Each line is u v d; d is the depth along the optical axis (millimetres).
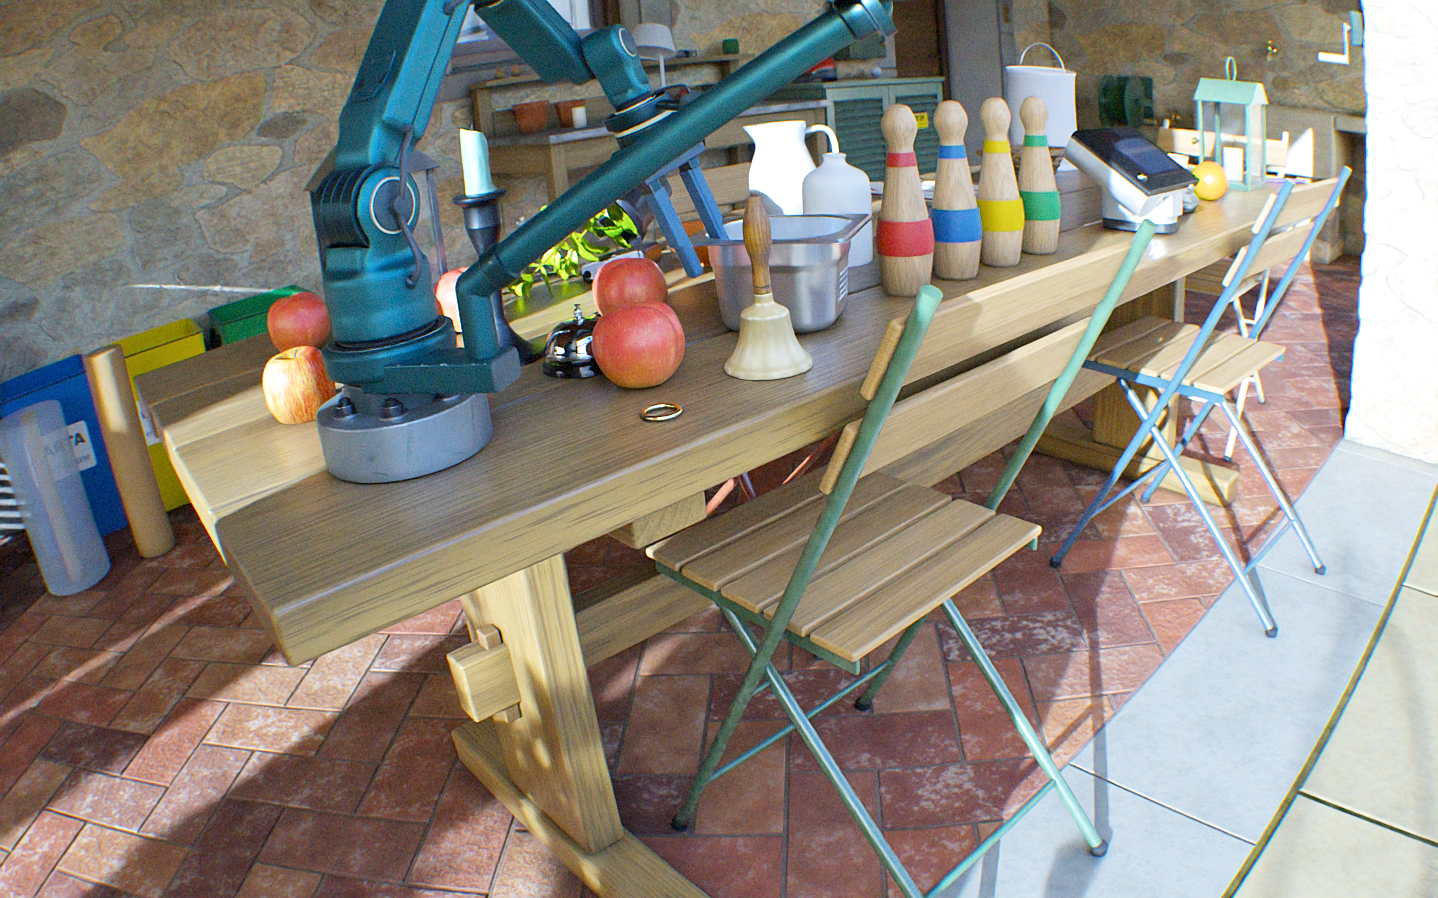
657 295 1038
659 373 843
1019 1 5471
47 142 2300
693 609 1356
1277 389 2798
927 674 1664
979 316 816
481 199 905
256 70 2759
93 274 2538
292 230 3020
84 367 2500
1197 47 5014
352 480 712
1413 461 2204
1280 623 1643
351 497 689
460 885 1244
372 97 665
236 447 818
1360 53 4202
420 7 672
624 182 617
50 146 2314
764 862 1273
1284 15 4487
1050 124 2138
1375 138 2040
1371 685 1412
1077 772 1370
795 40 567
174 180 2664
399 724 1615
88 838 1253
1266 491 2159
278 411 848
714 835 1336
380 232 676
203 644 1874
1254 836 1161
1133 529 2069
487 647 1145
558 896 1225
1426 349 2108
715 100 587
